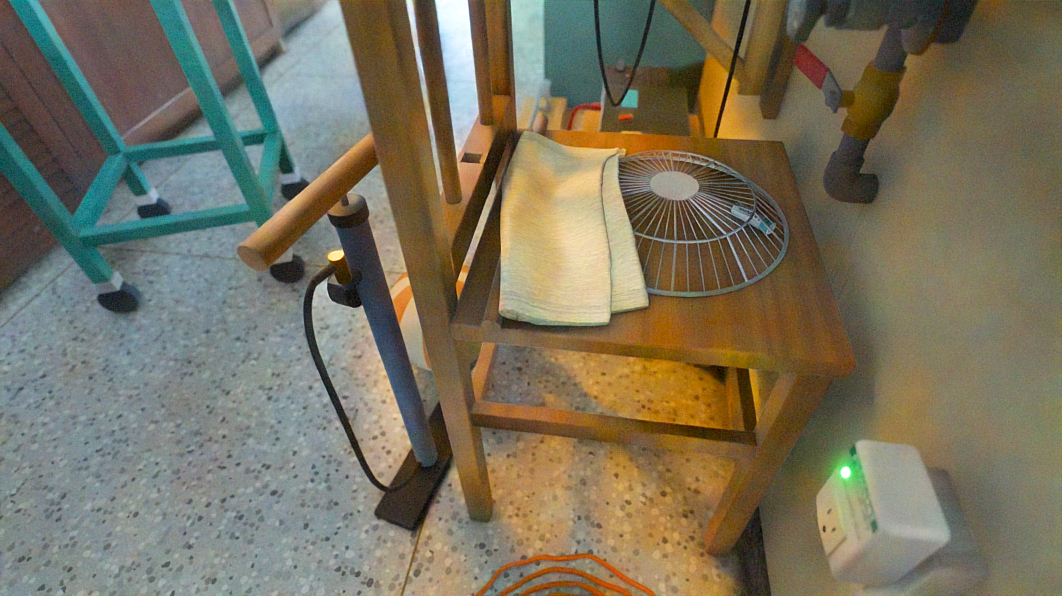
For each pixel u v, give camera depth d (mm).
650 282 543
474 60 600
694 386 999
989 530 328
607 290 521
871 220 509
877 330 481
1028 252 317
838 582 511
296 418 972
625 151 704
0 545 827
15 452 939
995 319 339
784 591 641
